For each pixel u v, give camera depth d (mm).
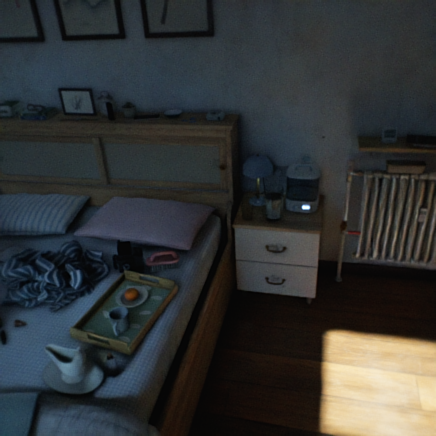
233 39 2274
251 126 2494
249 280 2559
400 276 2759
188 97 2492
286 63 2274
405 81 2187
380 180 2435
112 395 1499
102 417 1274
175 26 2298
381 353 2258
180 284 2005
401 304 2561
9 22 2499
